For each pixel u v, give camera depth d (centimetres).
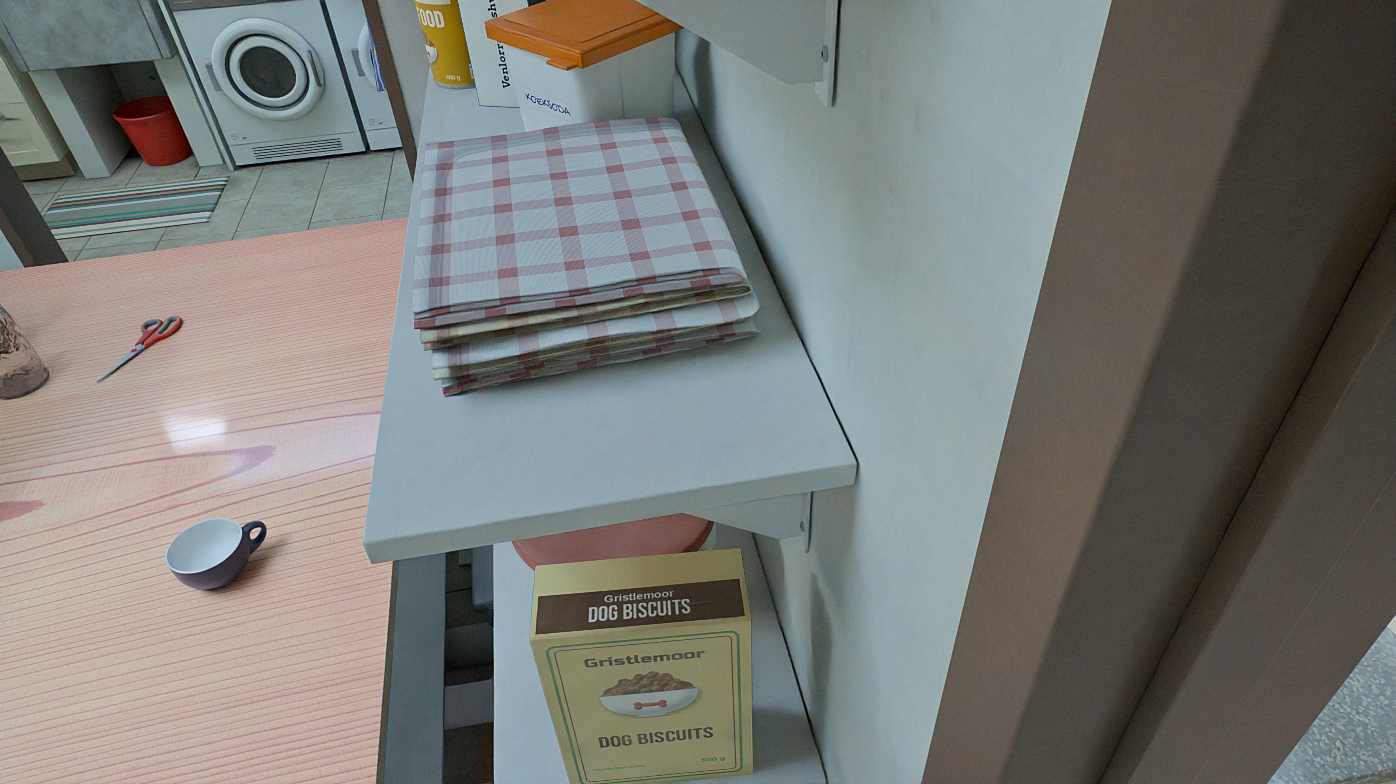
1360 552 28.2
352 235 209.0
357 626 123.9
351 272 196.3
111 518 142.2
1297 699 34.3
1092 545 25.5
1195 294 20.0
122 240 375.3
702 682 63.5
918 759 46.8
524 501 47.9
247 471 149.0
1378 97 17.5
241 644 122.6
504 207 62.0
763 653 81.4
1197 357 21.3
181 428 158.3
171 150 427.0
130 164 433.3
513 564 90.8
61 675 120.3
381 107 416.6
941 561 38.9
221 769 108.9
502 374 55.4
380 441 52.2
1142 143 20.2
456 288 54.6
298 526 138.9
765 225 64.4
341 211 386.6
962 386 33.8
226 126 410.1
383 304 185.9
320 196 398.5
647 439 51.2
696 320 54.9
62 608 129.0
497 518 47.1
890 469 44.1
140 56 388.1
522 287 54.5
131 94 451.4
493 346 53.7
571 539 75.5
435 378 53.5
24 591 131.7
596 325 54.5
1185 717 30.8
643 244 58.1
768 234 63.8
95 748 111.9
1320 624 30.8
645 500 47.9
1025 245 27.5
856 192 42.9
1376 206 19.3
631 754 69.1
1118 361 22.3
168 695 117.1
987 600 32.8
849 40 40.6
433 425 53.0
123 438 157.0
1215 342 21.1
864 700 56.5
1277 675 32.7
